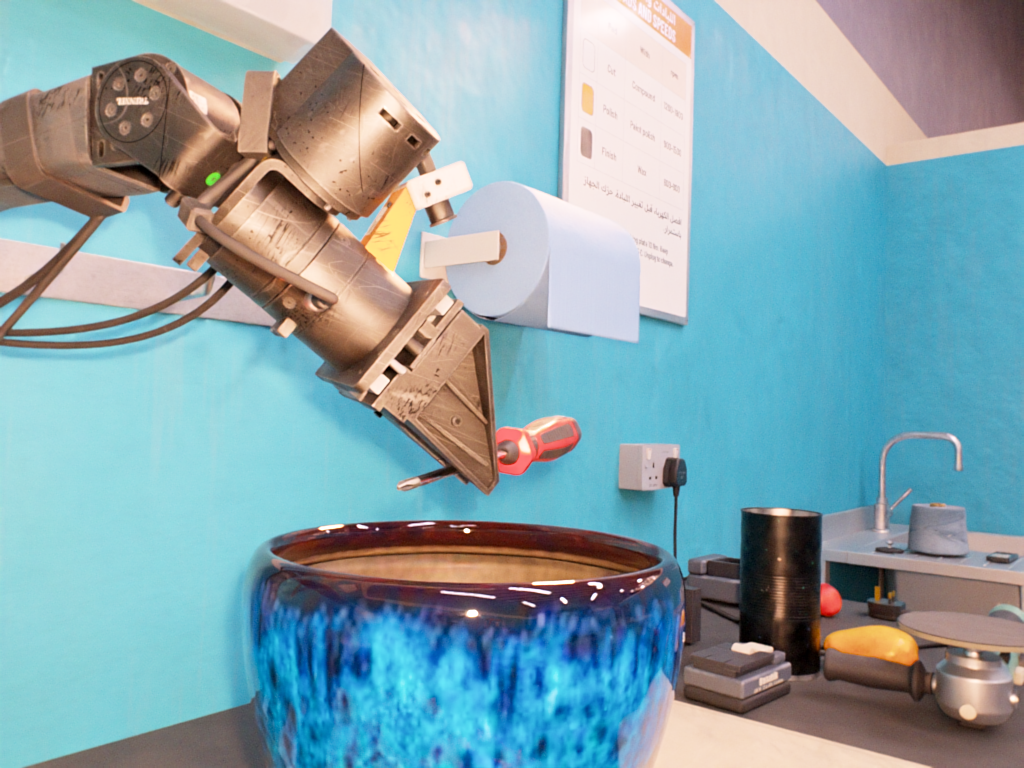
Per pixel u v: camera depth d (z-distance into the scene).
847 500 2.536
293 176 0.411
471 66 1.183
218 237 0.384
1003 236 2.667
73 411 0.753
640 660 0.414
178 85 0.420
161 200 0.819
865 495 2.684
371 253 0.450
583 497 1.402
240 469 0.887
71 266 0.748
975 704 0.850
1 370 0.707
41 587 0.731
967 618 0.927
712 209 1.801
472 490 1.180
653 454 1.495
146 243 0.807
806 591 1.024
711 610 1.392
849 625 1.317
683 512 1.688
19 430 0.717
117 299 0.780
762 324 2.017
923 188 2.823
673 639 0.442
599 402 1.443
